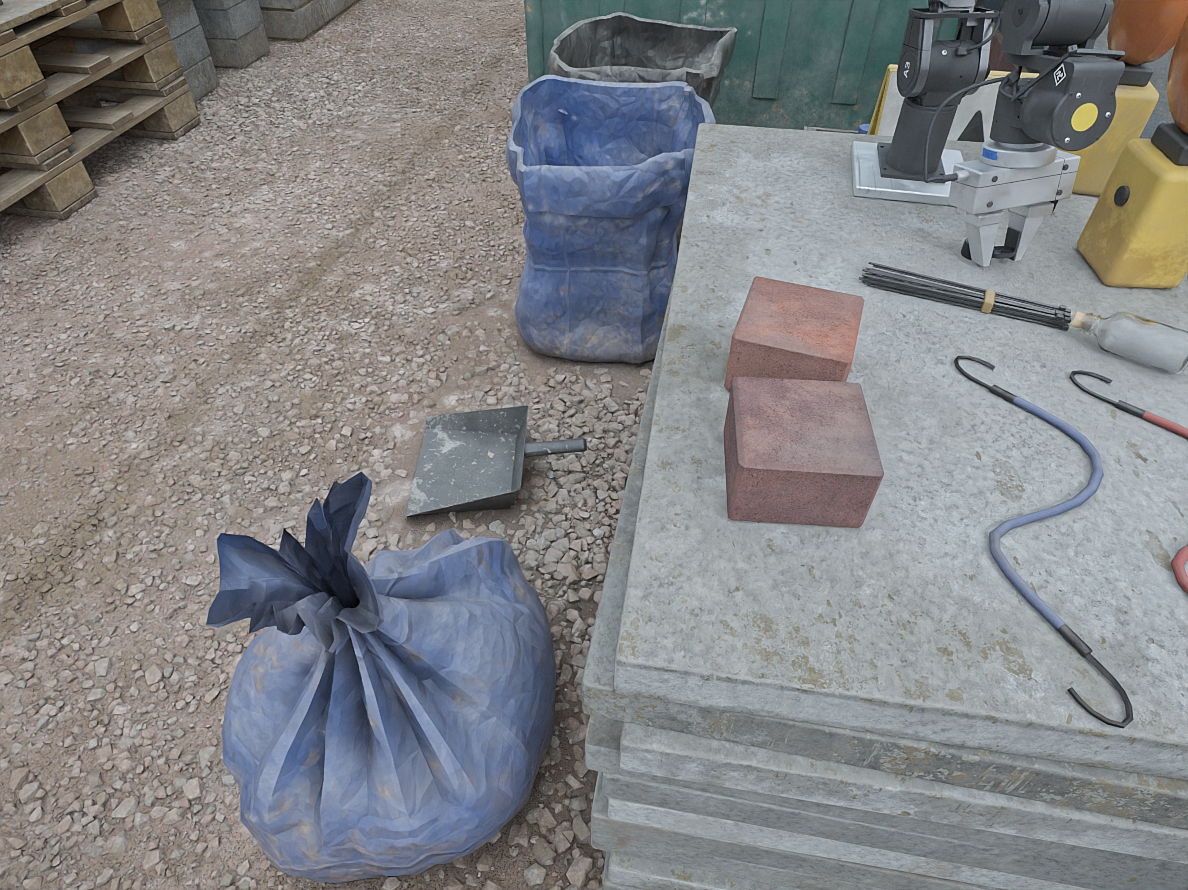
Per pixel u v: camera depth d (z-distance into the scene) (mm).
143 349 1636
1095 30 696
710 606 526
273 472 1375
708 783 582
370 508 1320
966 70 882
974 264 848
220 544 598
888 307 787
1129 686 485
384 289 1807
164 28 2303
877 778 541
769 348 640
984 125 1218
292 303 1755
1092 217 838
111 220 2029
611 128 1615
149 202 2109
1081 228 908
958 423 661
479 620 828
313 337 1665
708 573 546
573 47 1785
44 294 1779
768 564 552
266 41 2982
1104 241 814
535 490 1345
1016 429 656
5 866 909
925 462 627
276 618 547
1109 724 464
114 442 1430
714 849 719
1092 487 598
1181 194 735
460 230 2010
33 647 1121
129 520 1289
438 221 2033
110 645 1125
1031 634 511
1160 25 801
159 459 1398
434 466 1382
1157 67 2936
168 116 2352
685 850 734
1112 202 803
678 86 1565
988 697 479
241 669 832
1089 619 520
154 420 1471
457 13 3390
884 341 745
